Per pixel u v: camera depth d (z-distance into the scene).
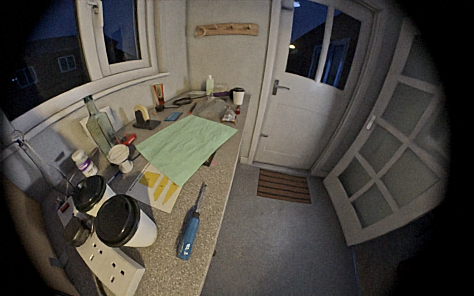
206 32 0.691
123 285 0.065
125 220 0.097
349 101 0.753
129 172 0.271
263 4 0.475
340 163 0.994
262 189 1.221
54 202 0.121
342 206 0.832
